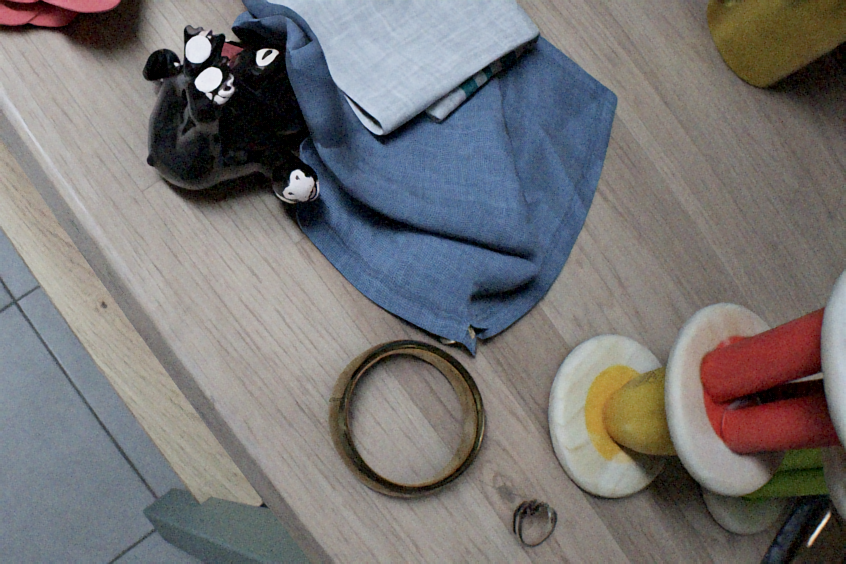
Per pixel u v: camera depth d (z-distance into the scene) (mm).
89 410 1141
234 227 334
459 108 364
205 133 295
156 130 319
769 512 321
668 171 400
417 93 348
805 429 209
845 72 481
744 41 427
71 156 331
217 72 283
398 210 321
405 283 326
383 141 350
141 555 1072
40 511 1070
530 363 338
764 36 413
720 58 447
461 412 322
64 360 1162
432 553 296
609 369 333
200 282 322
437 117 354
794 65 414
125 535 1080
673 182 398
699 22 455
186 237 328
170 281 319
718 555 317
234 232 333
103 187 329
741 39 429
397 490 289
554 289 355
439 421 319
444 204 324
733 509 318
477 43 370
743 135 426
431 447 313
